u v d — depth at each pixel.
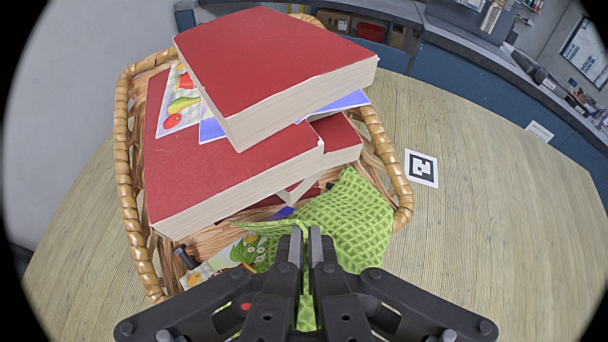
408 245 0.260
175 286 0.183
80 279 0.174
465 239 0.265
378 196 0.228
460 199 0.304
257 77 0.113
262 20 0.171
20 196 0.276
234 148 0.120
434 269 0.241
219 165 0.113
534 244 0.254
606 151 0.402
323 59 0.125
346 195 0.247
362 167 0.278
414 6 0.773
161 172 0.110
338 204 0.232
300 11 2.144
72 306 0.147
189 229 0.114
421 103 0.438
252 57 0.127
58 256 0.180
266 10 0.192
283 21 0.167
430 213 0.288
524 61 0.535
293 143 0.122
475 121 0.430
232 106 0.100
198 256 0.227
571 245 0.244
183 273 0.210
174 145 0.121
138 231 0.160
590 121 0.483
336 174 0.306
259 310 0.054
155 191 0.103
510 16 0.510
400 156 0.344
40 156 0.344
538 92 0.474
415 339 0.057
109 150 0.313
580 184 0.354
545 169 0.368
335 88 0.130
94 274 0.186
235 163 0.114
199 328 0.055
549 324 0.164
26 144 0.283
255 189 0.120
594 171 0.511
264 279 0.082
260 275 0.084
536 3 2.177
